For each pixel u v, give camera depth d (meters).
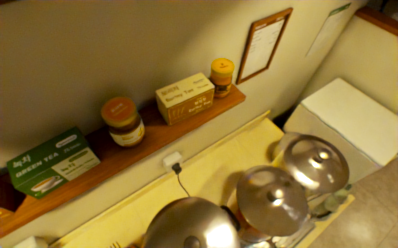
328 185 0.587
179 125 0.537
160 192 1.006
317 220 0.739
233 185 1.032
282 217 0.528
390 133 0.931
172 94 0.497
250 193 0.563
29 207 0.416
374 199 1.904
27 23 0.295
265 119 1.272
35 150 0.405
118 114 0.417
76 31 0.340
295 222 0.530
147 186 0.960
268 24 0.629
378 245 1.689
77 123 0.475
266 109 1.214
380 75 0.991
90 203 0.779
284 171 0.612
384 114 0.993
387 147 0.889
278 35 0.705
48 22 0.309
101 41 0.375
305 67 1.092
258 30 0.622
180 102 0.485
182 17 0.438
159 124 0.538
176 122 0.538
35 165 0.387
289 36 0.761
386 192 1.943
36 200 0.424
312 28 0.823
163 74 0.524
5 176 0.451
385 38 0.911
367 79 1.046
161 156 0.848
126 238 0.891
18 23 0.289
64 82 0.389
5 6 0.268
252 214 0.539
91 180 0.450
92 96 0.447
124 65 0.439
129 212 0.951
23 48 0.314
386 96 1.010
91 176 0.455
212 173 1.066
